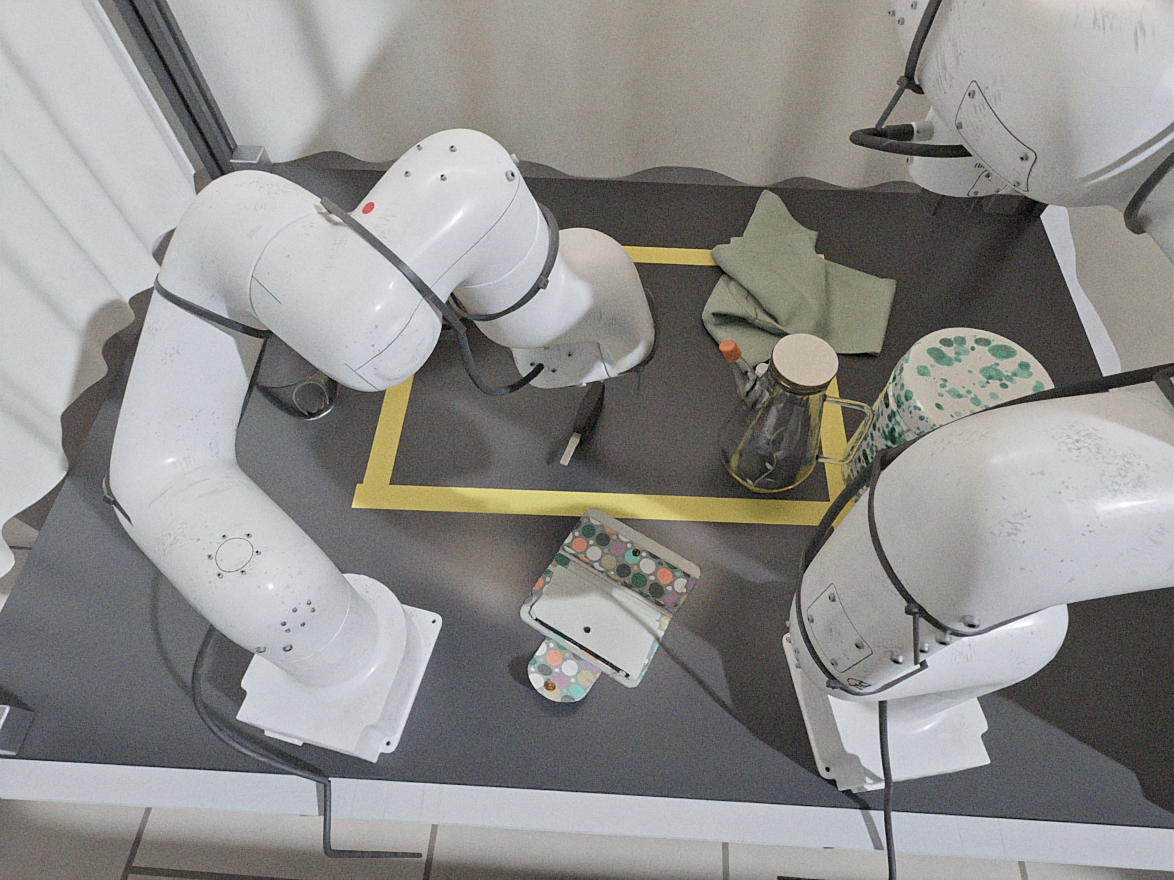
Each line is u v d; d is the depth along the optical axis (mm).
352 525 757
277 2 887
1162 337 805
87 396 1503
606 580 724
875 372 867
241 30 899
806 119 967
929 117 404
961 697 495
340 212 383
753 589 723
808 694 646
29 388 779
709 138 1015
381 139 1032
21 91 708
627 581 723
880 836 613
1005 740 651
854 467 753
